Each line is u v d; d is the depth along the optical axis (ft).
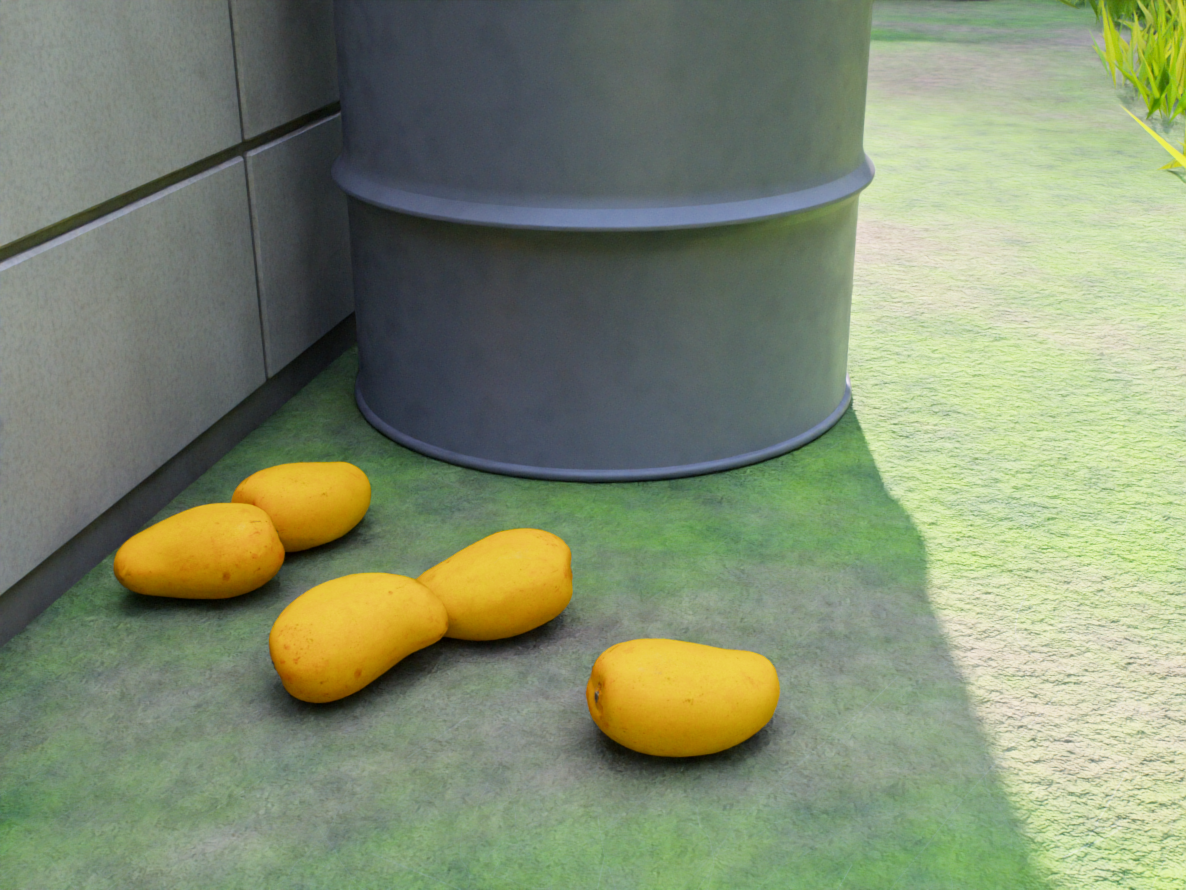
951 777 2.577
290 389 4.330
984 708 2.781
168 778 2.581
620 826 2.452
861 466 3.855
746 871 2.344
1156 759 2.626
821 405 4.039
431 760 2.630
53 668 2.926
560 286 3.570
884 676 2.889
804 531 3.494
